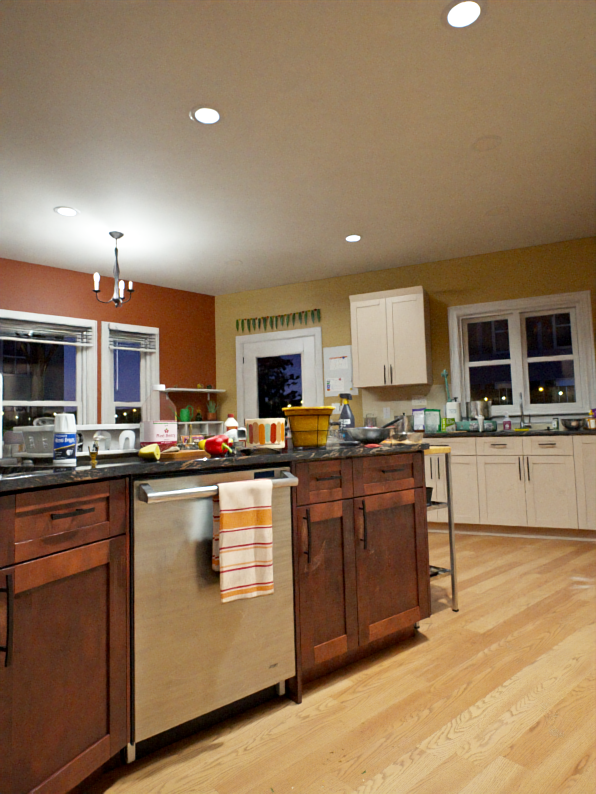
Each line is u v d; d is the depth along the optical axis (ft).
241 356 20.428
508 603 9.214
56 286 16.924
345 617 6.645
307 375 19.240
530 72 8.115
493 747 5.163
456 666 6.896
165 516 5.185
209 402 20.630
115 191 11.725
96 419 17.430
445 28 7.151
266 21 6.943
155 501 4.903
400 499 7.480
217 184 11.531
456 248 16.243
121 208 12.626
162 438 6.124
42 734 4.014
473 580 10.606
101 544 4.629
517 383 16.263
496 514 14.413
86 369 17.447
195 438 10.300
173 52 7.463
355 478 6.928
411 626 7.892
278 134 9.631
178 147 9.975
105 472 4.612
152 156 10.275
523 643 7.546
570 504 13.641
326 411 6.849
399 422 15.772
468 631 8.035
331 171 11.091
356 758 5.054
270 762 5.031
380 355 17.009
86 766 4.345
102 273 17.750
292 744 5.306
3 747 3.696
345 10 6.797
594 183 12.019
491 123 9.475
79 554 4.402
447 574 8.893
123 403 18.355
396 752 5.128
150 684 4.963
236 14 6.811
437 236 15.148
